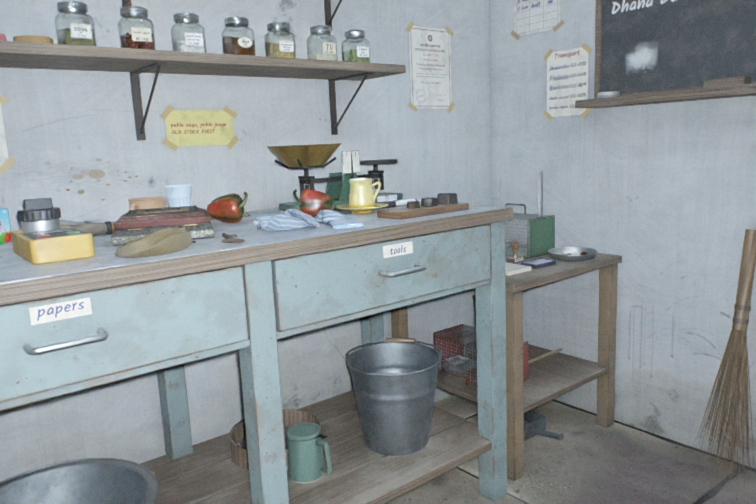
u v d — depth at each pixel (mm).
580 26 2143
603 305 2140
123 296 1058
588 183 2205
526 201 2428
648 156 2019
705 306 1943
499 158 2503
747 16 1725
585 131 2185
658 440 2097
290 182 1956
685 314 1997
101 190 1605
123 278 1044
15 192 1484
